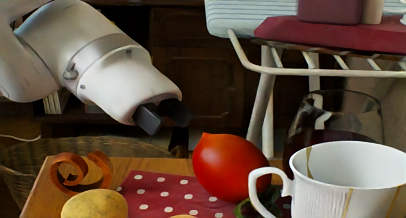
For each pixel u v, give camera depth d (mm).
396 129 1639
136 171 651
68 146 2013
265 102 1088
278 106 2200
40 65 620
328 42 743
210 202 596
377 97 1071
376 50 733
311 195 464
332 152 519
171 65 2137
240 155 557
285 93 2182
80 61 613
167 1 2036
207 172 560
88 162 668
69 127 2555
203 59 2125
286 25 755
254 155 563
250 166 556
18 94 631
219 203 595
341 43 739
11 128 2527
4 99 2653
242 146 564
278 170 482
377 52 734
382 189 446
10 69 604
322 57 2132
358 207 451
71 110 2303
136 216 569
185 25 2083
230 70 2142
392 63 981
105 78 605
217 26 851
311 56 1417
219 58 2126
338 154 521
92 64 608
